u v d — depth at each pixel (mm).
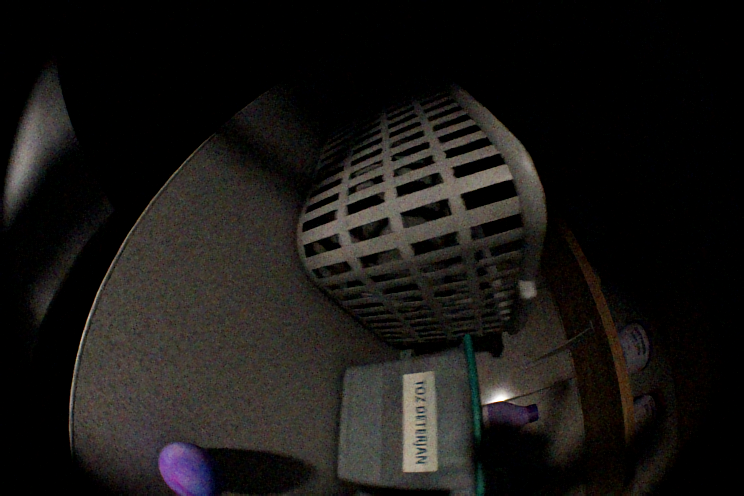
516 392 402
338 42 1114
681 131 394
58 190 69
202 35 707
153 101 687
